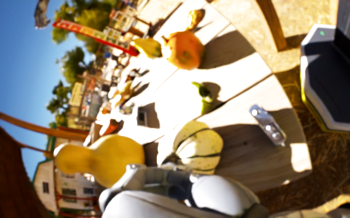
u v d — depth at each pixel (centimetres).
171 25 40.5
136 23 457.6
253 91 16.2
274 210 45.5
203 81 24.1
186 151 15.3
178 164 15.4
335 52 18.4
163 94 34.1
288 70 59.5
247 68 17.4
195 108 24.4
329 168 25.8
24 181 154.7
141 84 47.7
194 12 28.9
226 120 18.8
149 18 321.4
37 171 268.7
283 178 10.3
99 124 79.6
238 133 16.8
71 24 176.2
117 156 26.4
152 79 41.3
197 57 22.1
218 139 15.5
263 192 56.5
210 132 16.0
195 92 22.9
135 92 50.9
